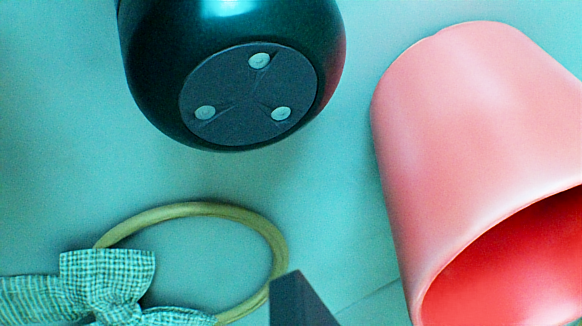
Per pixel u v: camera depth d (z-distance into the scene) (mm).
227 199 334
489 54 268
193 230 344
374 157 338
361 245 390
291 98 205
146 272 337
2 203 298
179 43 185
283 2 187
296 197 345
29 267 334
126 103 277
